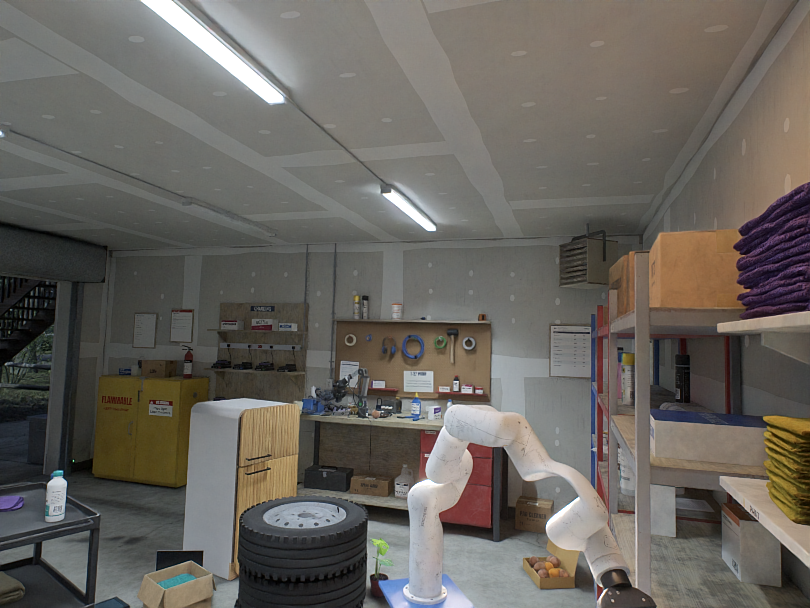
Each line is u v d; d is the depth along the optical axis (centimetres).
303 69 196.2
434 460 146.7
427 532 147.0
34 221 485.9
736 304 128.2
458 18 162.6
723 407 219.2
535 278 492.4
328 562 251.4
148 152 291.2
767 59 172.1
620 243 472.7
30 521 212.8
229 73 200.7
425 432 446.6
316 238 531.1
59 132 265.4
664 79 196.2
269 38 176.3
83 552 381.9
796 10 150.1
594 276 410.1
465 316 509.2
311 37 175.1
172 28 172.1
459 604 145.0
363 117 237.3
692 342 275.4
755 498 97.4
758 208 179.7
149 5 151.1
